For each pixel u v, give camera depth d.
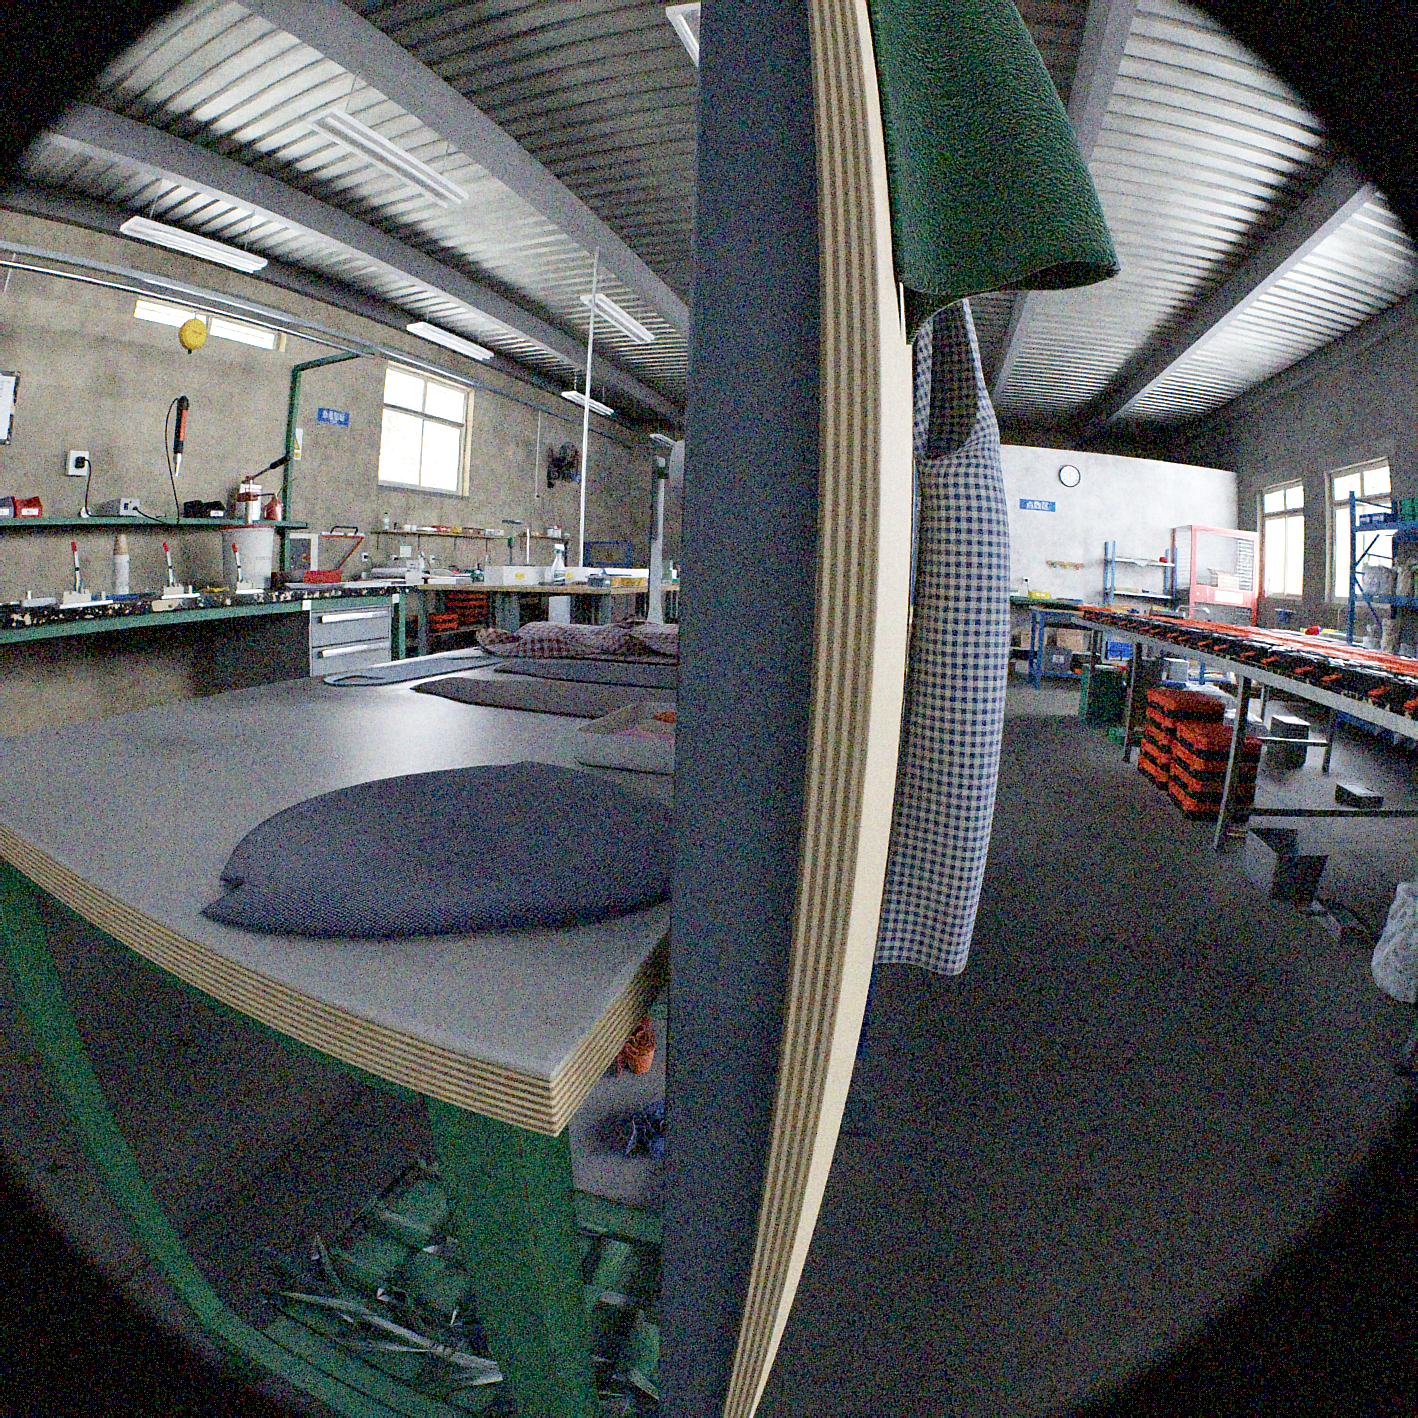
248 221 4.478
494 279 6.599
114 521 1.976
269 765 0.435
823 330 0.171
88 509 1.903
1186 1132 0.952
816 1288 0.762
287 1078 1.131
